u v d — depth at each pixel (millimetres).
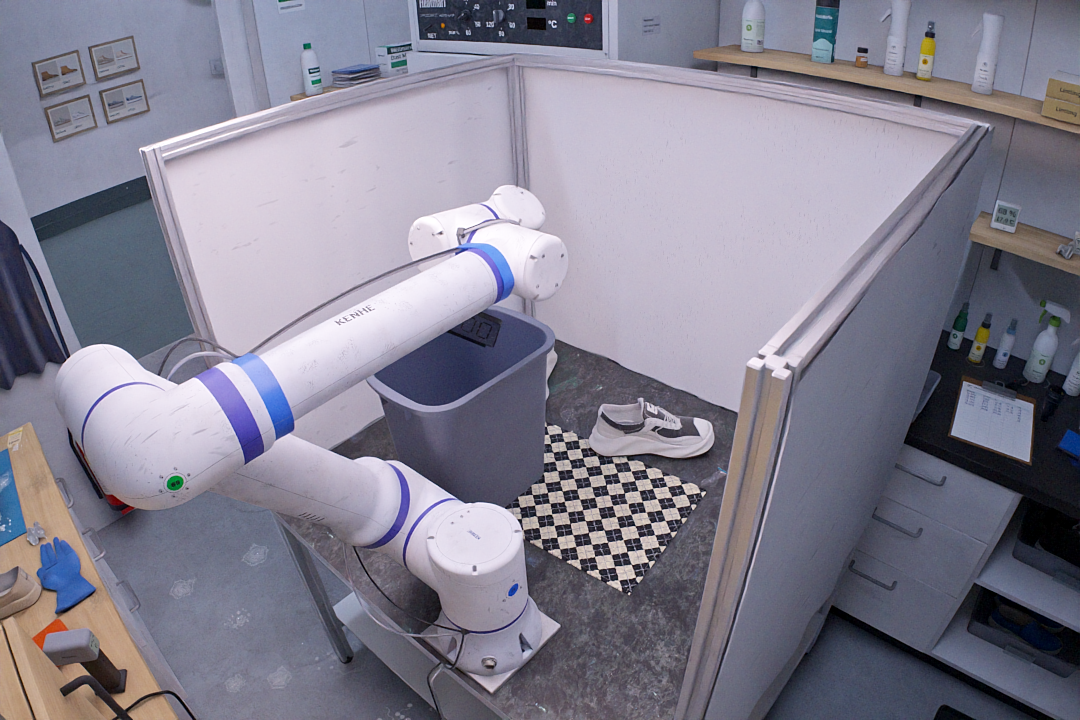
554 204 1871
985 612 1828
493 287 906
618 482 1561
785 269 1476
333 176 1431
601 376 1935
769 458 442
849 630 1974
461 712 1598
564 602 1284
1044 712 1516
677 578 1319
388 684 1905
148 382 674
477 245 935
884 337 639
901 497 1600
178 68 3022
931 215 649
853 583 1835
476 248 924
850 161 1250
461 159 1702
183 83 3076
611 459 1629
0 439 1570
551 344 1370
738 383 1721
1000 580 1533
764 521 503
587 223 1814
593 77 1576
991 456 1411
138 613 2097
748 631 607
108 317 3221
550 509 1497
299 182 1369
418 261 919
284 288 1438
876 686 1791
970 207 1036
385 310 796
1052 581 1501
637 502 1503
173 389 643
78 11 2526
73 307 3050
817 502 662
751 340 1634
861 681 1813
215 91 3226
